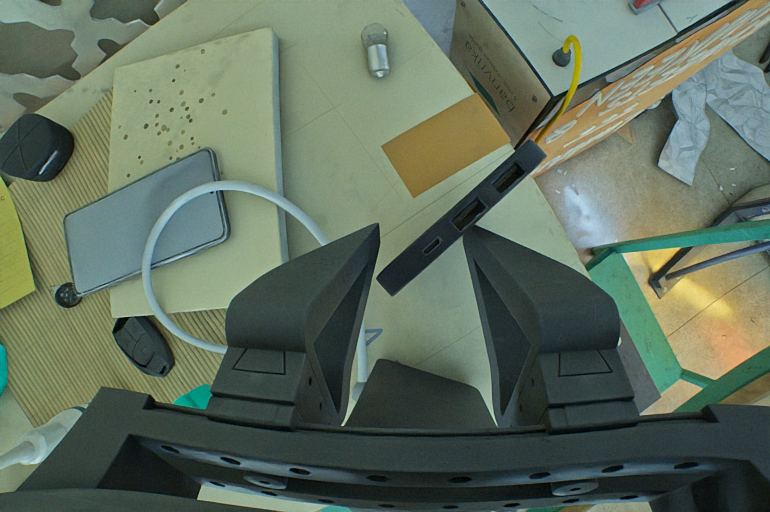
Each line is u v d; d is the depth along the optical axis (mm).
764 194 900
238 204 252
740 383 242
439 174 266
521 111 374
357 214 270
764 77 990
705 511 59
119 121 264
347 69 276
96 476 55
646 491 67
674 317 989
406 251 121
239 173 254
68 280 287
